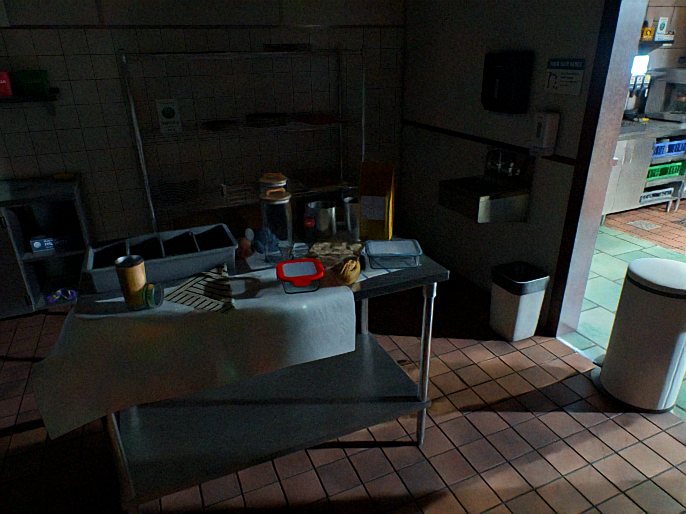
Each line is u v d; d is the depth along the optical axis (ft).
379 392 6.985
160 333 4.687
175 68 11.007
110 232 11.760
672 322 7.020
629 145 14.439
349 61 12.571
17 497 6.440
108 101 10.715
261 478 6.651
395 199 14.734
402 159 14.200
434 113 12.291
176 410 6.714
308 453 7.048
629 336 7.492
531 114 9.317
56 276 11.539
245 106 11.938
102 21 10.126
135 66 10.675
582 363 8.911
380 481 6.569
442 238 12.970
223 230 6.565
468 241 11.916
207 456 5.940
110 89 10.646
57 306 10.275
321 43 12.113
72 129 10.637
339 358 7.771
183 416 6.600
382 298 11.374
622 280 12.007
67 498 6.411
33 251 10.045
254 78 11.778
